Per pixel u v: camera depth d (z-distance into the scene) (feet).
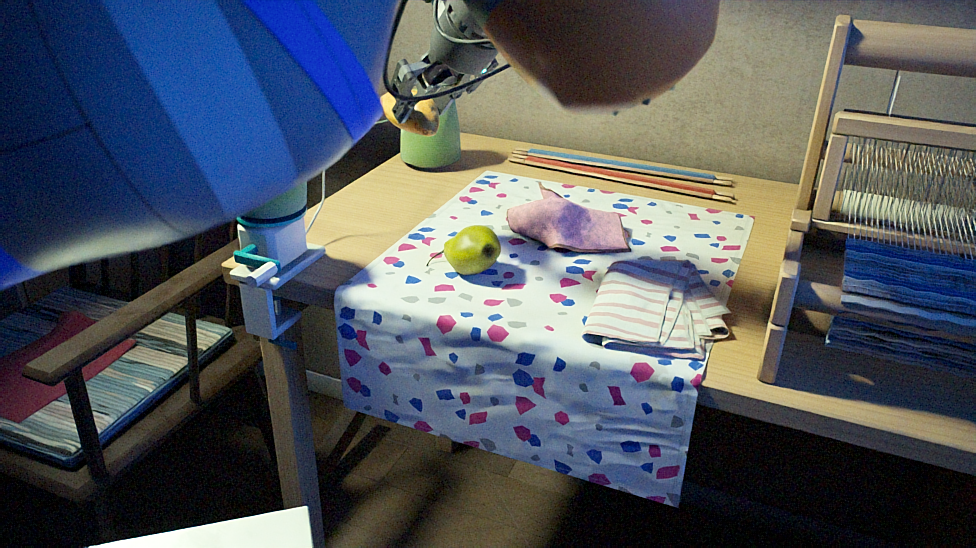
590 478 2.996
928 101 3.830
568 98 1.270
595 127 4.575
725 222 3.776
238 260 3.046
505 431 3.067
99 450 3.534
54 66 0.861
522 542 5.146
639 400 2.744
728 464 5.215
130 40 0.872
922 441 2.404
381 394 3.258
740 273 3.322
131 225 0.995
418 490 5.549
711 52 4.137
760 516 5.264
